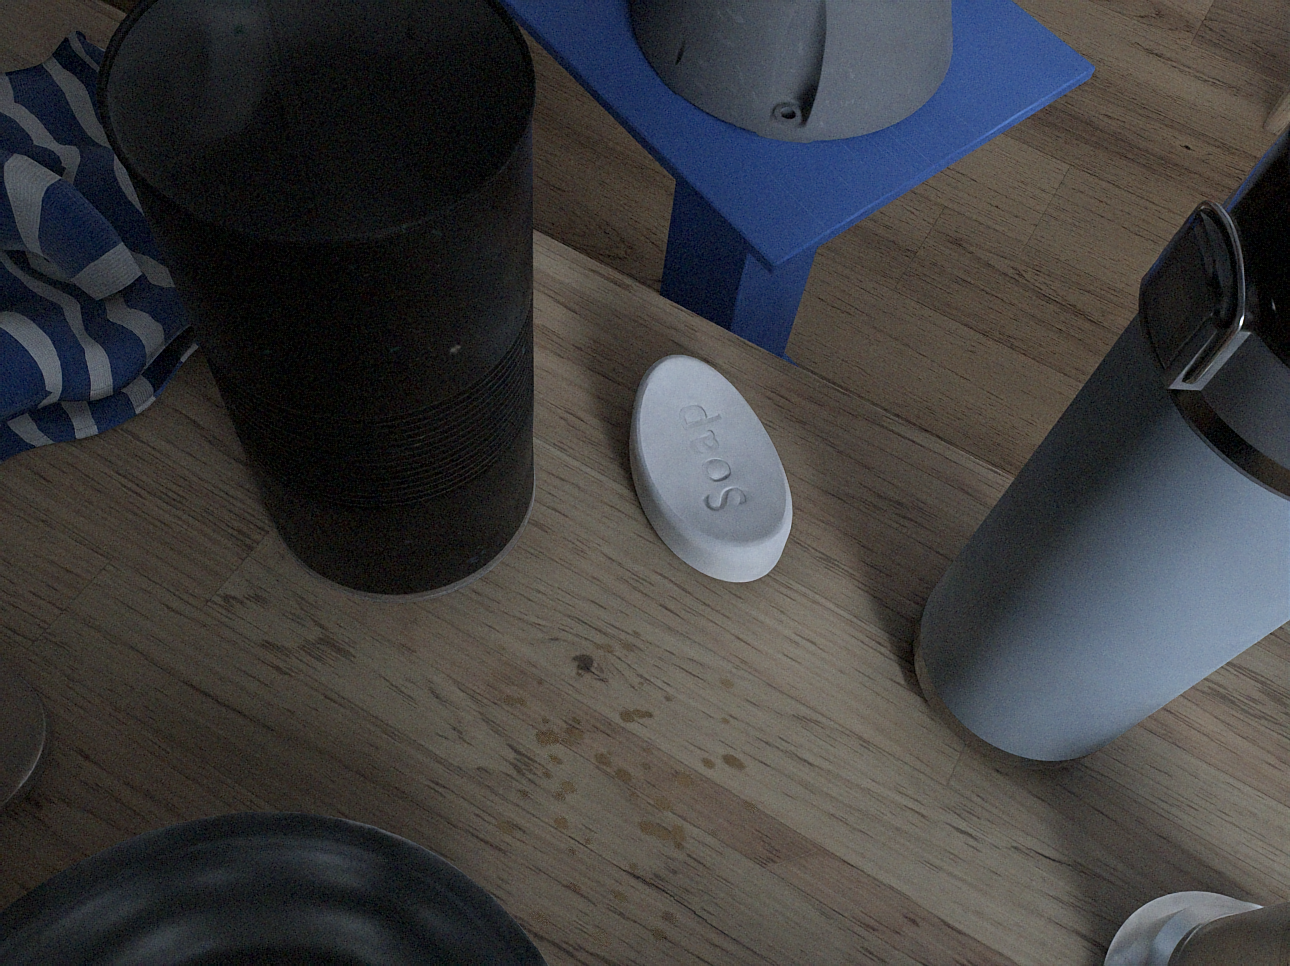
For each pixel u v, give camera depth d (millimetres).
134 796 396
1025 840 416
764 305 1129
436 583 430
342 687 420
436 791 405
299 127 359
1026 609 346
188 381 474
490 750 414
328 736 411
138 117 302
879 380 1629
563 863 398
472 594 441
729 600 450
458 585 440
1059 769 430
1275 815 429
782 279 1112
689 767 418
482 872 394
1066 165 1860
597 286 516
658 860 401
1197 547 280
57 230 456
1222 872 418
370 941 374
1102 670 341
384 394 320
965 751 430
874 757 426
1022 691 373
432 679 424
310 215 391
